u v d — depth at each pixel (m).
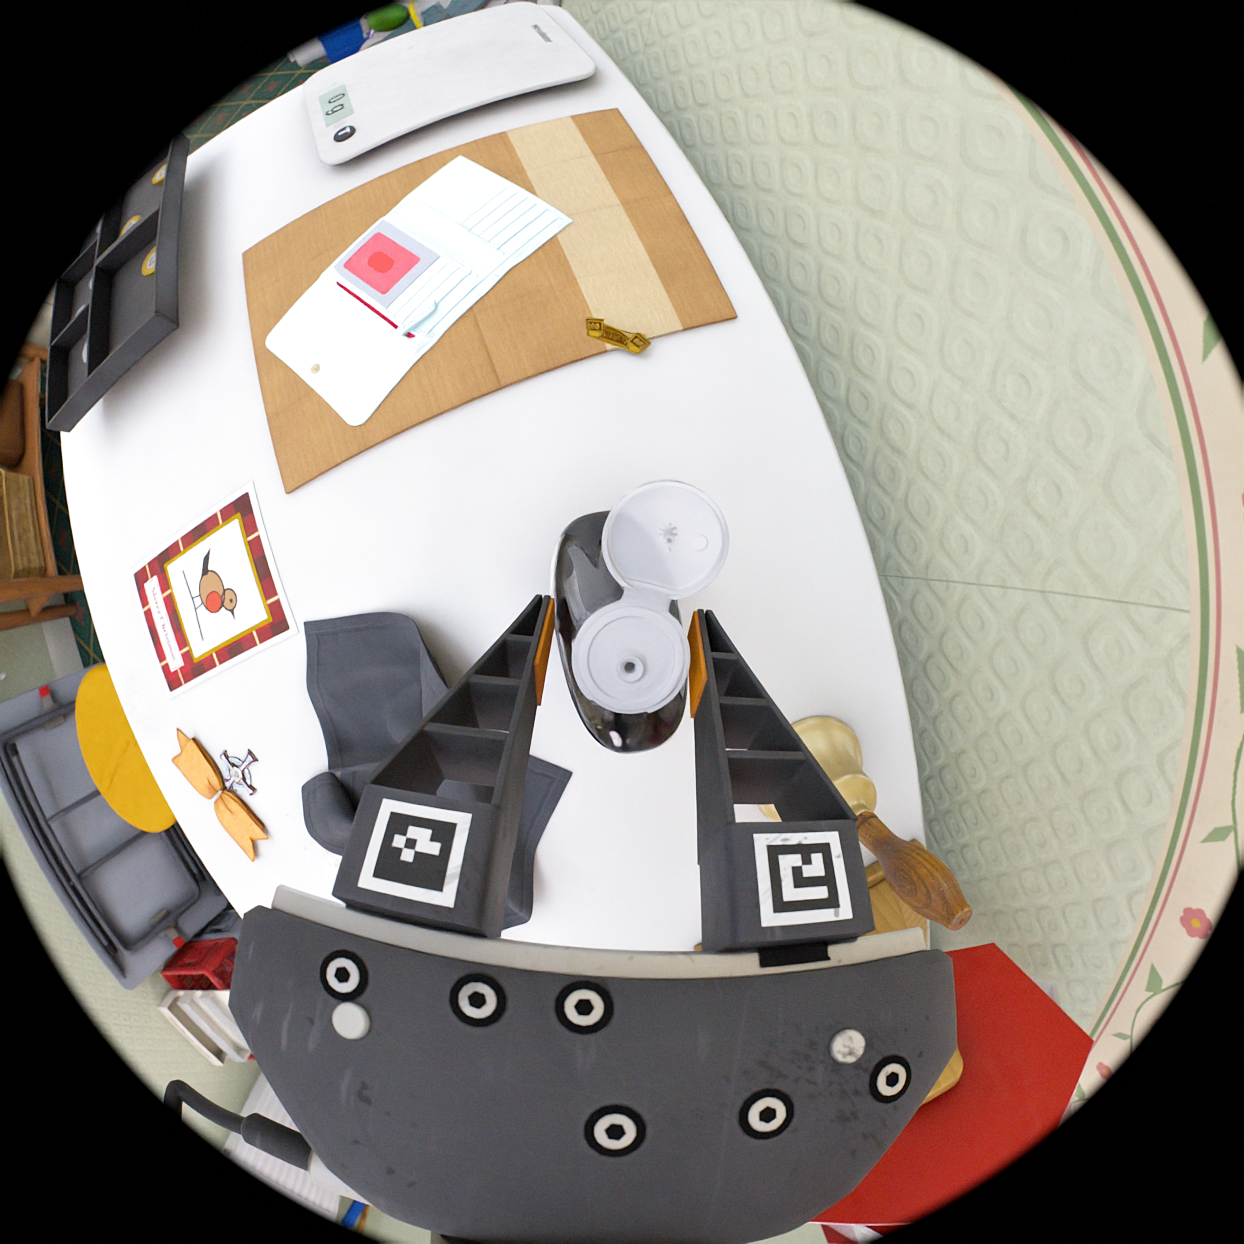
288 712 0.260
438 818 0.075
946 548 0.258
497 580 0.262
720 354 0.255
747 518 0.270
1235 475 0.065
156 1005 0.626
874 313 0.222
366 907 0.065
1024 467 0.173
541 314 0.238
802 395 0.262
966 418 0.197
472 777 0.103
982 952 0.213
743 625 0.279
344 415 0.233
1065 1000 0.188
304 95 0.167
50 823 0.539
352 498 0.247
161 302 0.162
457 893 0.066
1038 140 0.068
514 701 0.106
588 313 0.241
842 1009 0.052
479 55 0.180
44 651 0.729
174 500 0.231
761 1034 0.050
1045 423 0.149
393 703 0.264
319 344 0.224
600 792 0.286
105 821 0.732
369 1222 0.607
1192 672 0.103
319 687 0.251
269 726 0.260
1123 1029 0.120
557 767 0.280
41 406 0.697
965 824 0.320
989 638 0.244
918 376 0.216
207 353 0.218
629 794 0.288
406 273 0.223
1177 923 0.101
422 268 0.222
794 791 0.098
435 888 0.065
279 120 0.182
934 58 0.073
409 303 0.226
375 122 0.186
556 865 0.291
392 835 0.071
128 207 0.145
